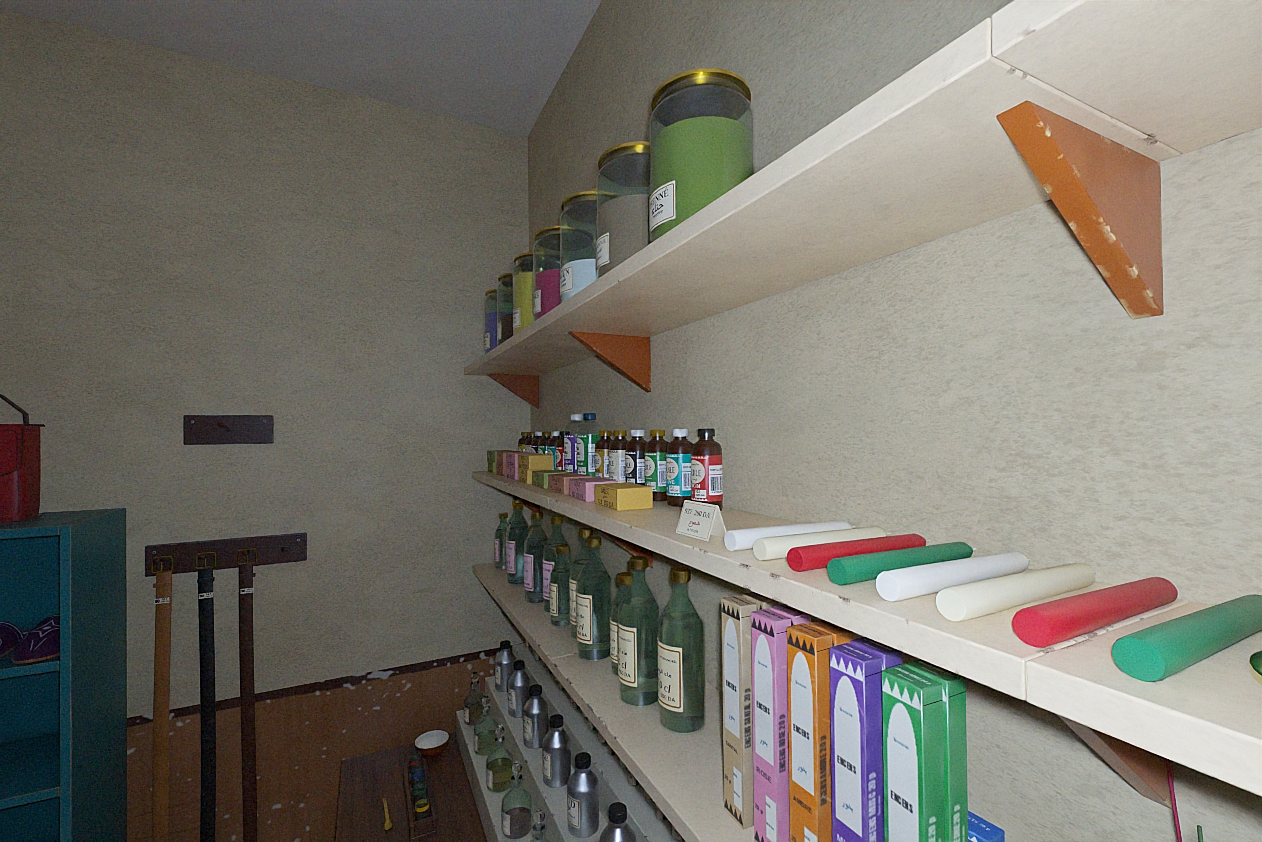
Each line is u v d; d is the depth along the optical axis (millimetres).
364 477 1619
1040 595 362
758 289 712
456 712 1636
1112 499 410
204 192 1455
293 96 1551
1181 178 375
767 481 762
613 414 1232
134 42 1394
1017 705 471
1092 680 254
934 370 538
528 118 1755
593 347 1007
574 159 1450
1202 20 248
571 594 1076
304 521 1548
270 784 1503
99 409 1354
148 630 1390
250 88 1505
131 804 1370
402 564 1663
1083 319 426
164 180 1417
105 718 1255
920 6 549
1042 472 452
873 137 344
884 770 409
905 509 567
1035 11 253
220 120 1473
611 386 1241
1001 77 287
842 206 450
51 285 1317
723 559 509
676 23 975
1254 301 344
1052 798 447
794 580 428
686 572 755
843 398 640
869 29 604
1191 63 277
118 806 1318
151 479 1397
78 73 1345
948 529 526
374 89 1599
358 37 1389
